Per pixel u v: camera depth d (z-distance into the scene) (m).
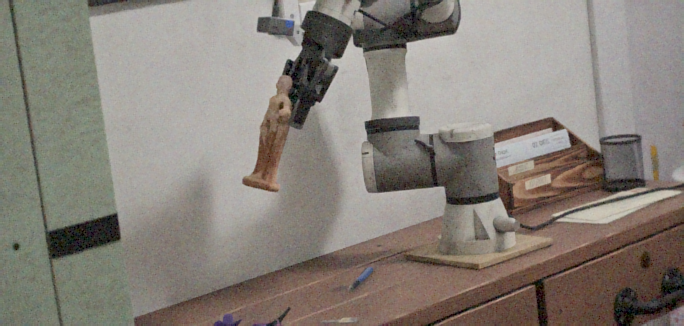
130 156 2.392
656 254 2.659
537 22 3.065
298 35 2.217
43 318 1.721
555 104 3.116
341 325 2.213
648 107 5.821
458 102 2.913
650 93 5.802
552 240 2.577
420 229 2.789
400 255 2.606
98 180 1.764
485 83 2.964
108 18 2.353
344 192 2.715
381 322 2.204
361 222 2.747
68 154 1.735
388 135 2.503
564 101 3.136
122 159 2.382
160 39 2.423
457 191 2.504
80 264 1.752
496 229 2.501
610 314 2.574
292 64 2.291
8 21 1.675
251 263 2.572
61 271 1.735
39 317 1.718
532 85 3.063
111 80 2.362
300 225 2.646
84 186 1.751
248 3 2.545
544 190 2.857
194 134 2.478
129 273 2.400
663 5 5.679
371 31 2.516
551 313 2.464
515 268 2.419
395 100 2.517
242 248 2.557
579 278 2.511
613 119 3.228
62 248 1.732
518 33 3.026
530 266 2.429
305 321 2.258
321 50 2.213
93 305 1.767
